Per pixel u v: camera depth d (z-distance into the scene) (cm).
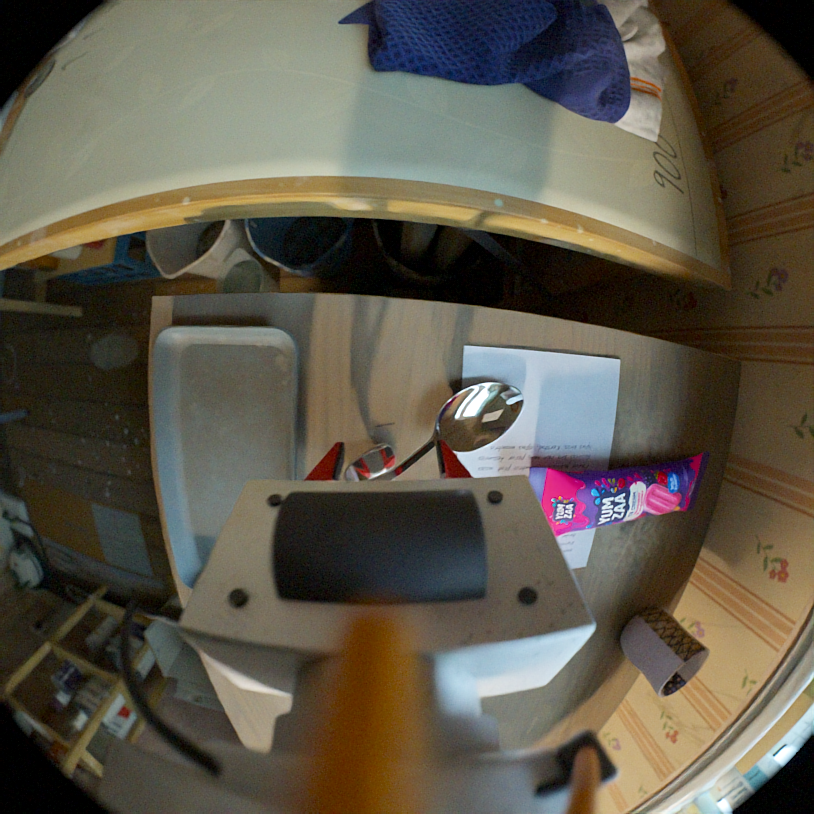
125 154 16.3
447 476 16.7
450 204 20.4
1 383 80.9
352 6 16.0
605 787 24.8
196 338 19.3
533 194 20.5
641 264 25.0
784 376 19.5
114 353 89.6
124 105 15.1
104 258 58.8
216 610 7.5
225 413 20.4
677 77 19.3
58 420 89.1
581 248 24.8
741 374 25.2
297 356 18.8
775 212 17.4
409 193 19.9
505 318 21.7
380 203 21.0
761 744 9.5
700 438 25.0
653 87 17.5
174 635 93.2
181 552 20.3
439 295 96.7
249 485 12.8
